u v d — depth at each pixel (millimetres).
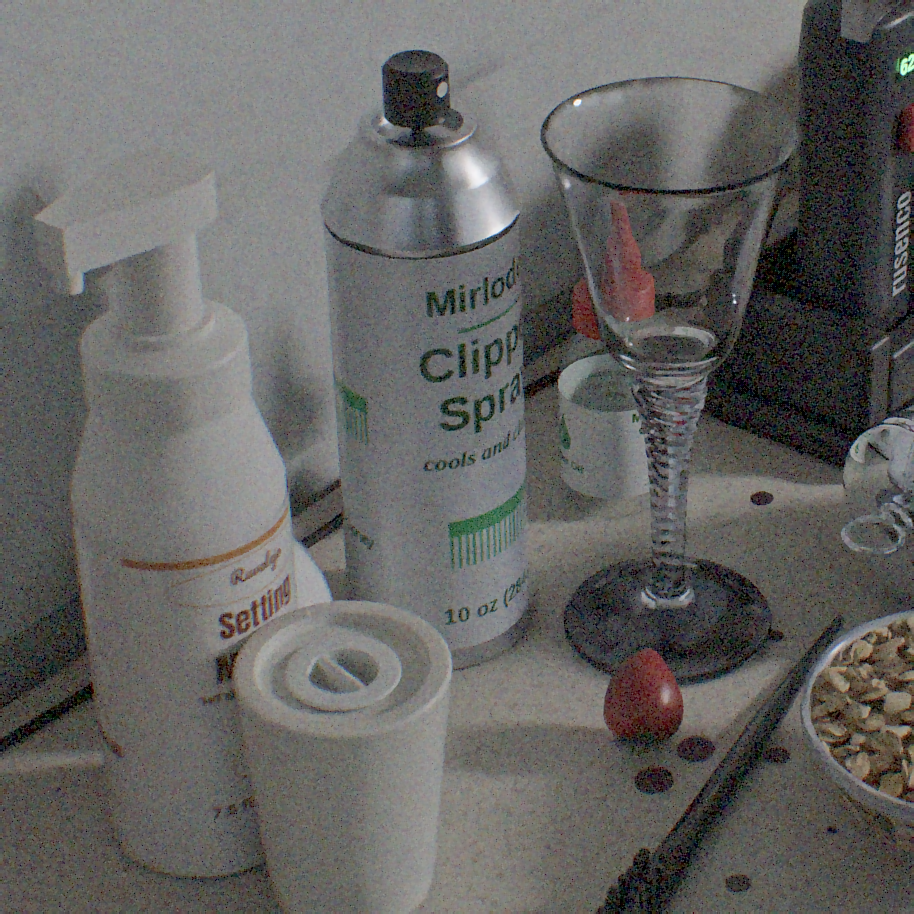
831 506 896
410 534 789
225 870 731
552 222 971
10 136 742
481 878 735
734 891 732
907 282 931
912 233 926
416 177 739
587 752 782
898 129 890
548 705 801
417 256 742
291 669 687
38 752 778
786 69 1077
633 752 781
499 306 764
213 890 729
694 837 742
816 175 897
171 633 688
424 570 795
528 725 793
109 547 680
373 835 686
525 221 958
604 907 701
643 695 770
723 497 900
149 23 775
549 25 928
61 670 812
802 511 894
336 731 664
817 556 871
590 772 775
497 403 778
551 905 726
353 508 798
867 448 835
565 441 882
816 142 890
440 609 803
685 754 782
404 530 789
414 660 695
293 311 867
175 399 663
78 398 798
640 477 881
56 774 770
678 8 1007
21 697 800
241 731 710
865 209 897
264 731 670
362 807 679
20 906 722
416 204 739
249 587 692
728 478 910
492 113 929
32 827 750
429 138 750
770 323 912
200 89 798
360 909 701
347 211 746
